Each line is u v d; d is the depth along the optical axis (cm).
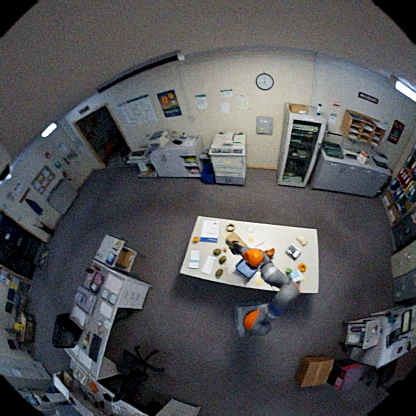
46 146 319.9
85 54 19.2
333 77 133.5
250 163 347.1
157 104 271.9
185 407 87.7
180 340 173.5
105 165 533.4
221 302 201.5
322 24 14.4
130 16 11.4
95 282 177.8
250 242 174.5
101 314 148.0
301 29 26.7
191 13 17.8
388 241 164.9
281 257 156.0
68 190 411.6
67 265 285.4
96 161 489.9
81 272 268.3
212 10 17.2
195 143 298.8
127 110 292.5
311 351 121.1
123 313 194.2
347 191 243.9
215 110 261.1
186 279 232.6
